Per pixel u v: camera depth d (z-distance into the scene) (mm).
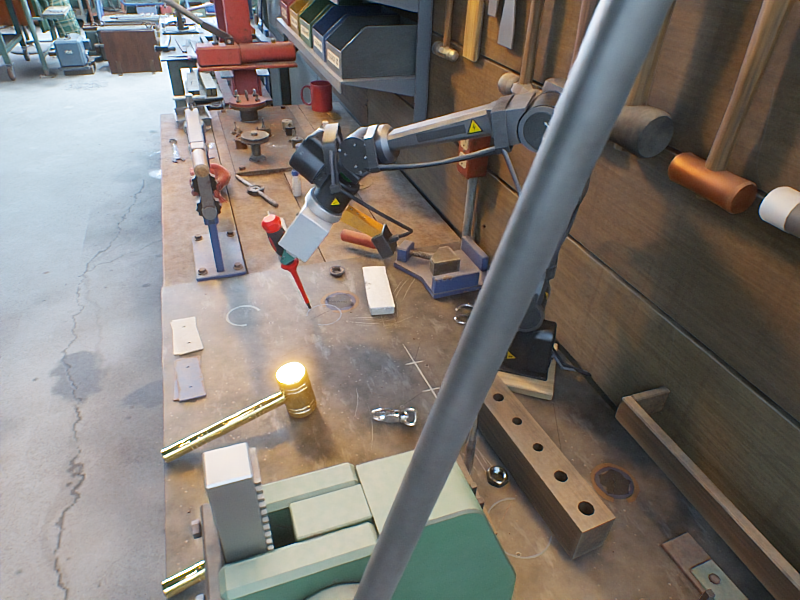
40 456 1830
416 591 405
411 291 1135
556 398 899
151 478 1776
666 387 771
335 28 1392
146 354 2255
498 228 1149
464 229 1249
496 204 1140
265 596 328
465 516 368
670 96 678
